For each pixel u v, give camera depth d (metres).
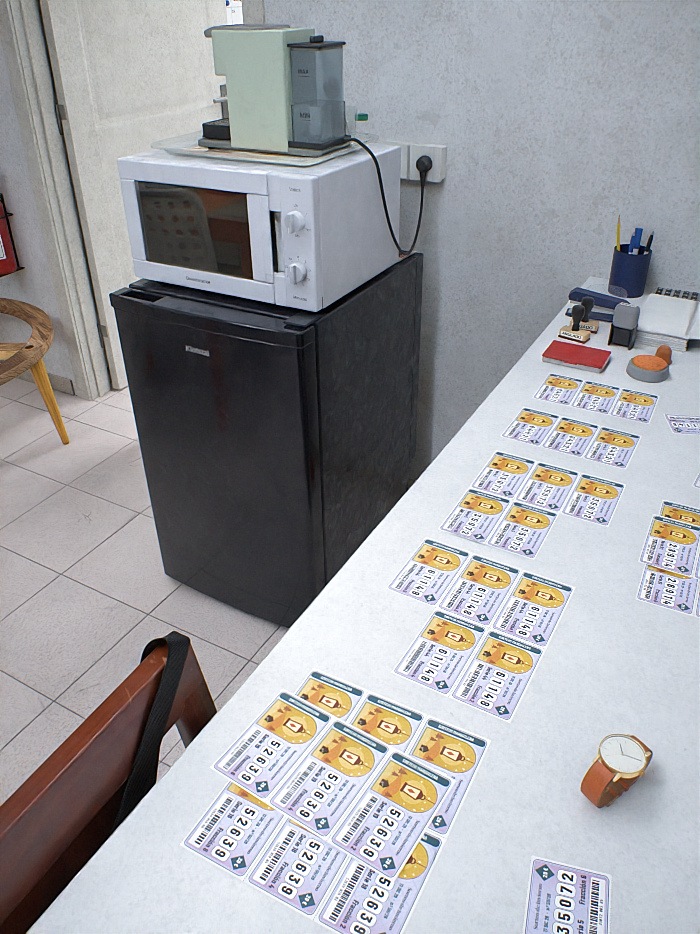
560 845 0.605
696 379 1.318
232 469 1.677
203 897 0.573
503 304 1.936
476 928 0.551
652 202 1.638
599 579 0.879
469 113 1.739
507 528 0.963
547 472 1.071
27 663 1.835
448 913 0.561
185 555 1.944
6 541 2.244
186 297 1.590
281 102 1.416
